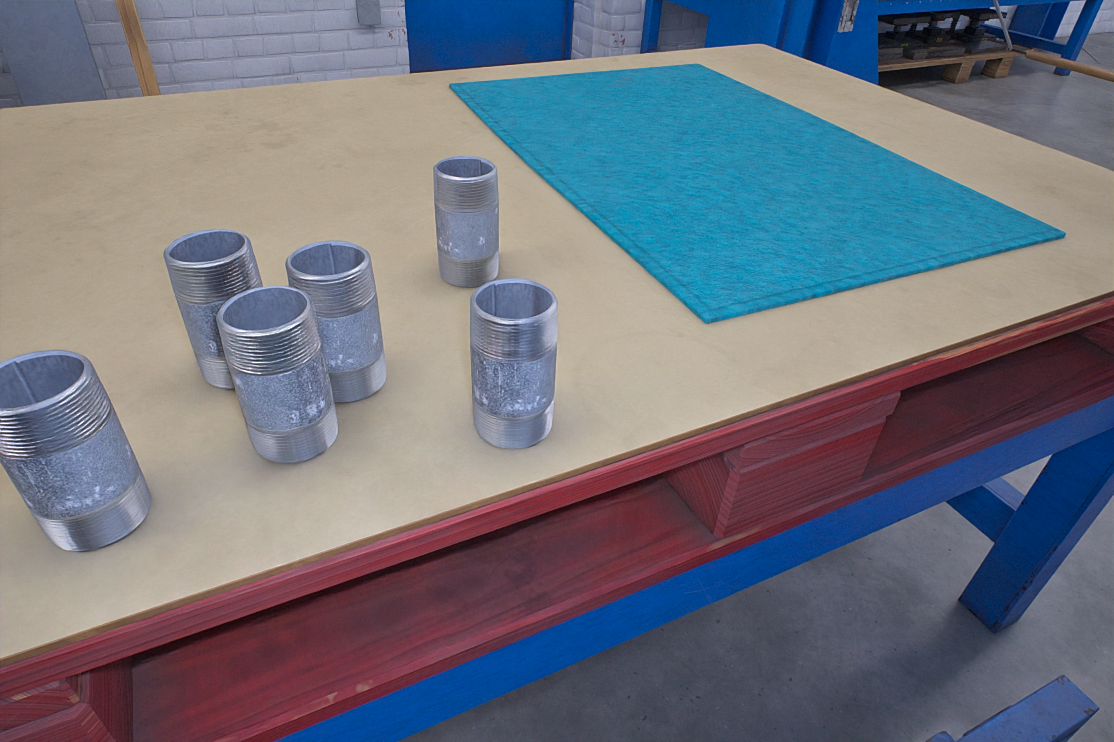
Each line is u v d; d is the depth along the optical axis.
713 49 1.206
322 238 0.606
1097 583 1.217
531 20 3.617
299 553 0.346
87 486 0.321
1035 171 0.803
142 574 0.333
